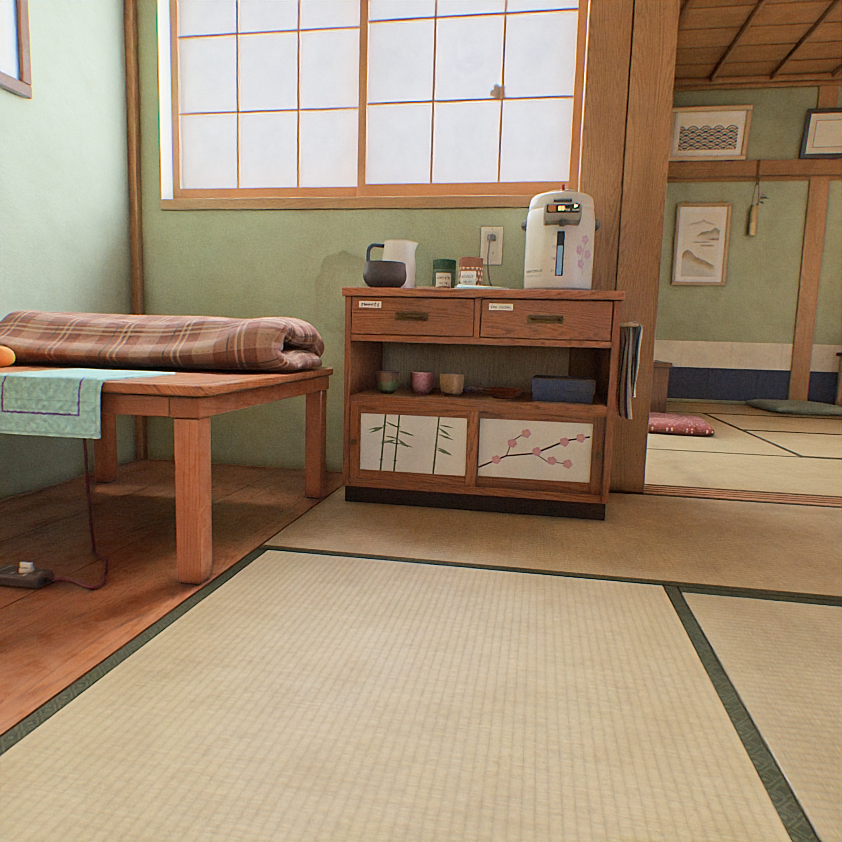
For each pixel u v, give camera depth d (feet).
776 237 17.973
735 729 2.843
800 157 17.525
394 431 6.364
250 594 4.157
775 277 18.096
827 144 17.354
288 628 3.692
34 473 6.617
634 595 4.319
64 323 5.642
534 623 3.848
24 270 6.358
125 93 7.730
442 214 7.342
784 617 4.035
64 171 6.818
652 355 7.076
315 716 2.849
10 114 6.100
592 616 3.970
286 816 2.254
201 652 3.388
